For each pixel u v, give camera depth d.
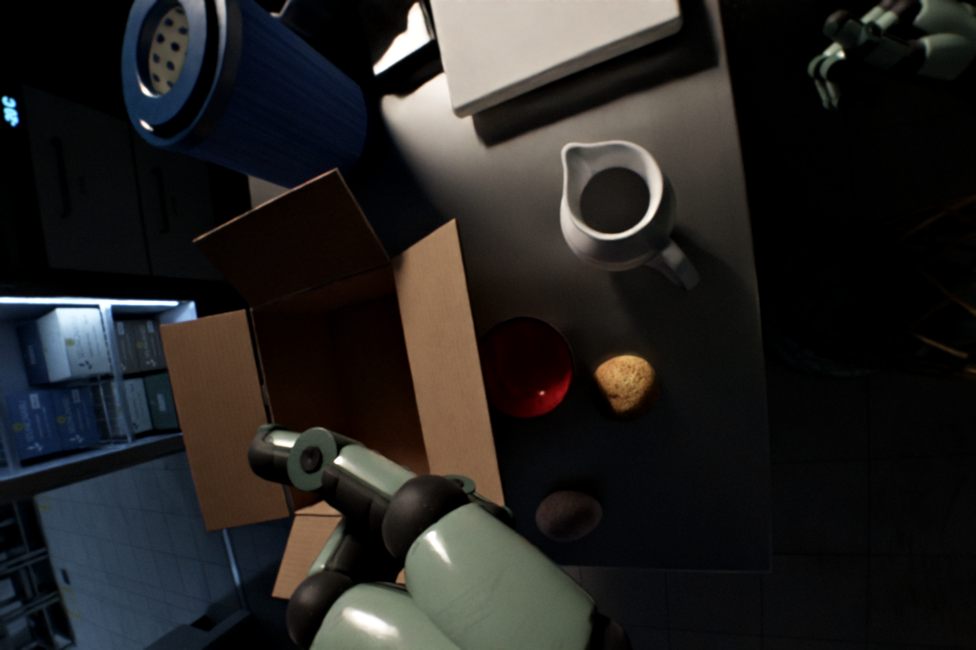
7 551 3.737
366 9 0.473
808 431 1.086
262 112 0.375
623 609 1.366
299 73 0.390
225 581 2.256
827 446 1.072
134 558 2.681
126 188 1.323
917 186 0.915
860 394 1.025
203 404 0.460
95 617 3.159
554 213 0.452
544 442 0.494
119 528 2.704
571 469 0.486
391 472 0.080
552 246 0.458
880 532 1.045
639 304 0.432
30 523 3.464
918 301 0.722
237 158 0.404
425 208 0.510
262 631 2.190
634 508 0.463
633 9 0.359
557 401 0.438
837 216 0.991
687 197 0.399
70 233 1.162
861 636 1.092
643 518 0.461
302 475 0.084
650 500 0.455
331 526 0.452
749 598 1.203
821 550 1.109
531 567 0.063
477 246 0.491
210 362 0.459
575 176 0.311
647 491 0.455
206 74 0.323
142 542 2.594
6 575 3.444
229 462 0.468
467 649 0.056
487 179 0.475
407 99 0.498
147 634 2.797
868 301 0.587
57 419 1.289
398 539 0.071
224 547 2.204
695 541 0.442
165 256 1.442
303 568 0.436
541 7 0.390
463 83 0.433
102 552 2.888
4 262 1.036
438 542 0.066
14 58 1.199
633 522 0.466
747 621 1.214
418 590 0.063
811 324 0.906
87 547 2.992
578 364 0.466
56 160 1.134
